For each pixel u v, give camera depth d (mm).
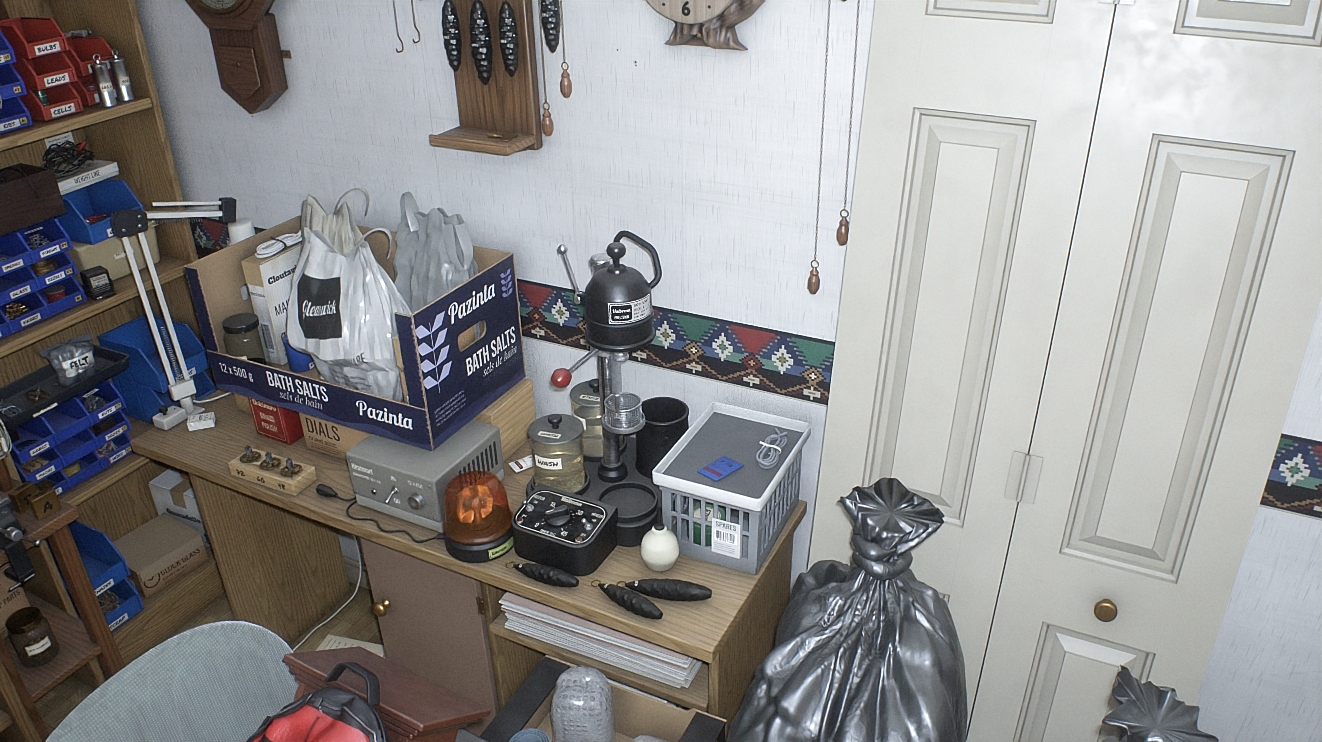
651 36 1553
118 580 2333
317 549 2490
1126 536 1367
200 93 2099
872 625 1235
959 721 1298
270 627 2392
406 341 1637
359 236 1908
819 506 1580
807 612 1277
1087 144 1234
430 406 1704
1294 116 1119
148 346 2511
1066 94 1228
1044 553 1430
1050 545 1422
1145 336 1275
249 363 1868
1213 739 891
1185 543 1336
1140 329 1280
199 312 1870
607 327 1489
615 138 1668
